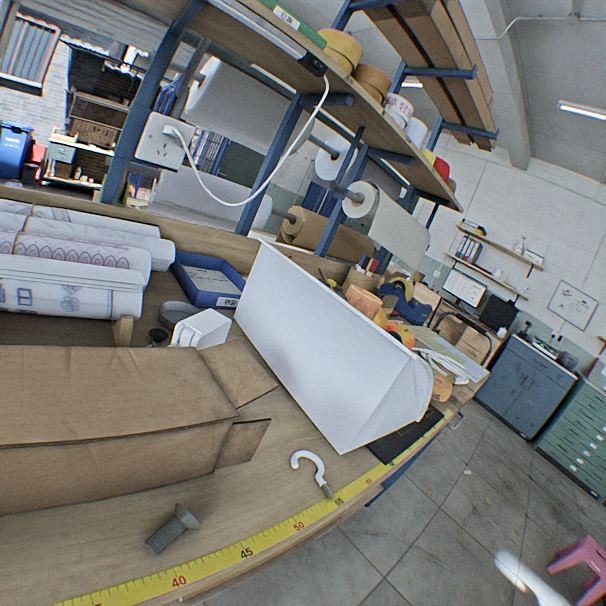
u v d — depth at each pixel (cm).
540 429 224.1
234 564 13.0
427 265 381.2
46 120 309.5
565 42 99.2
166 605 37.1
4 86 235.4
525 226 280.4
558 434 186.9
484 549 89.5
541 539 97.8
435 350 76.9
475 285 307.1
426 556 83.4
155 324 34.5
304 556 74.3
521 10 98.6
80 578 8.1
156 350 19.0
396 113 56.7
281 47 32.8
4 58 212.9
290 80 48.3
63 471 10.1
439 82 64.2
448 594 66.2
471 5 104.2
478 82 60.5
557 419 192.2
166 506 14.9
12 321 20.8
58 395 11.3
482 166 320.9
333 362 29.1
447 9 40.2
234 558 13.4
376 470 26.3
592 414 165.9
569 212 236.8
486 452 177.1
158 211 73.9
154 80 36.8
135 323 32.5
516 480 150.6
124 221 42.5
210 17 29.8
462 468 150.5
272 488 20.2
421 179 80.5
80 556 9.1
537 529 105.3
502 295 301.1
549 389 206.3
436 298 274.6
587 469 156.9
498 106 194.4
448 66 54.1
